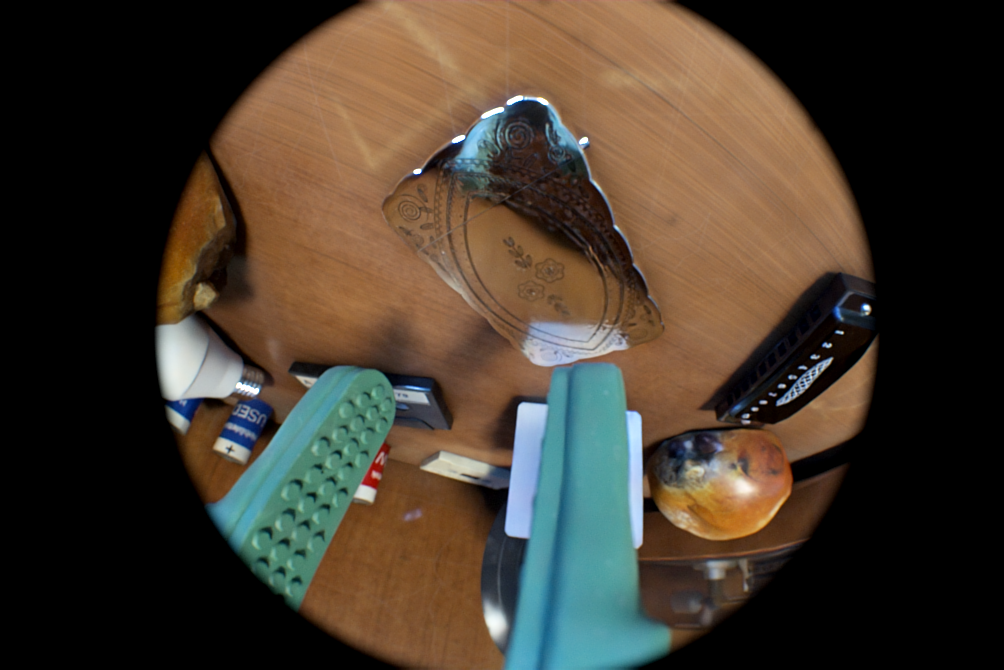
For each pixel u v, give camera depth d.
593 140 0.077
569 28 0.059
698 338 0.131
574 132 0.072
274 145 0.085
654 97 0.067
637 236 0.097
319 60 0.066
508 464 0.315
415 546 0.328
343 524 0.308
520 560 0.239
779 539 0.211
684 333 0.129
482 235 0.095
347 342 0.170
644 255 0.102
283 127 0.081
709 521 0.181
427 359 0.172
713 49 0.056
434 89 0.072
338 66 0.068
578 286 0.106
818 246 0.088
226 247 0.107
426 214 0.091
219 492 0.264
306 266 0.126
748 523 0.171
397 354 0.172
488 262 0.103
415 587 0.305
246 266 0.131
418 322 0.147
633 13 0.054
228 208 0.098
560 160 0.075
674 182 0.082
